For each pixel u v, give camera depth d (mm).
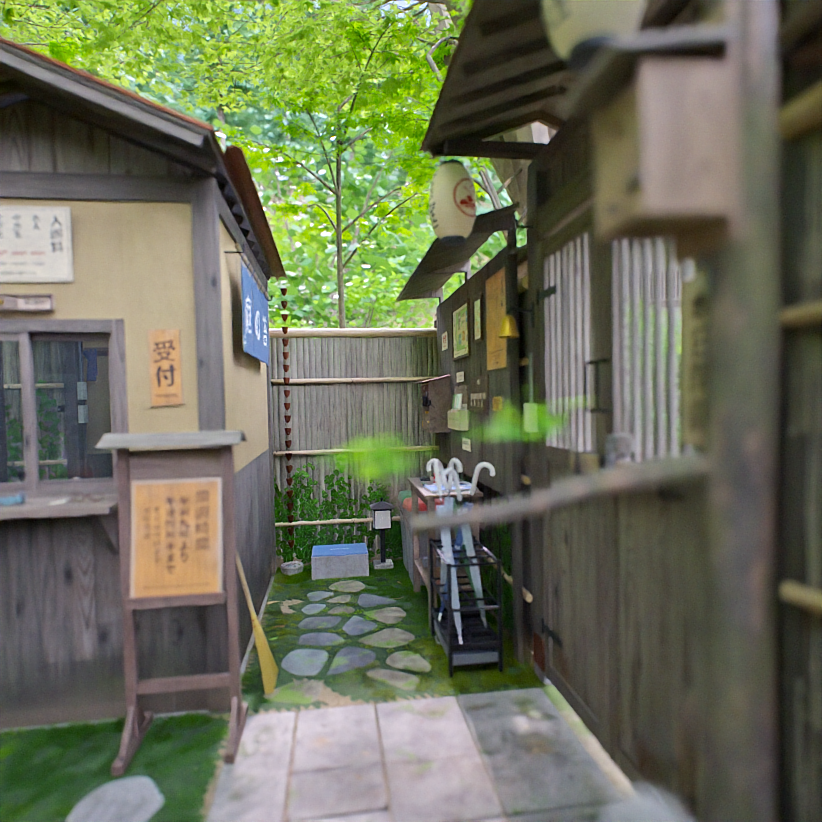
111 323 2223
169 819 1717
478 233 2817
